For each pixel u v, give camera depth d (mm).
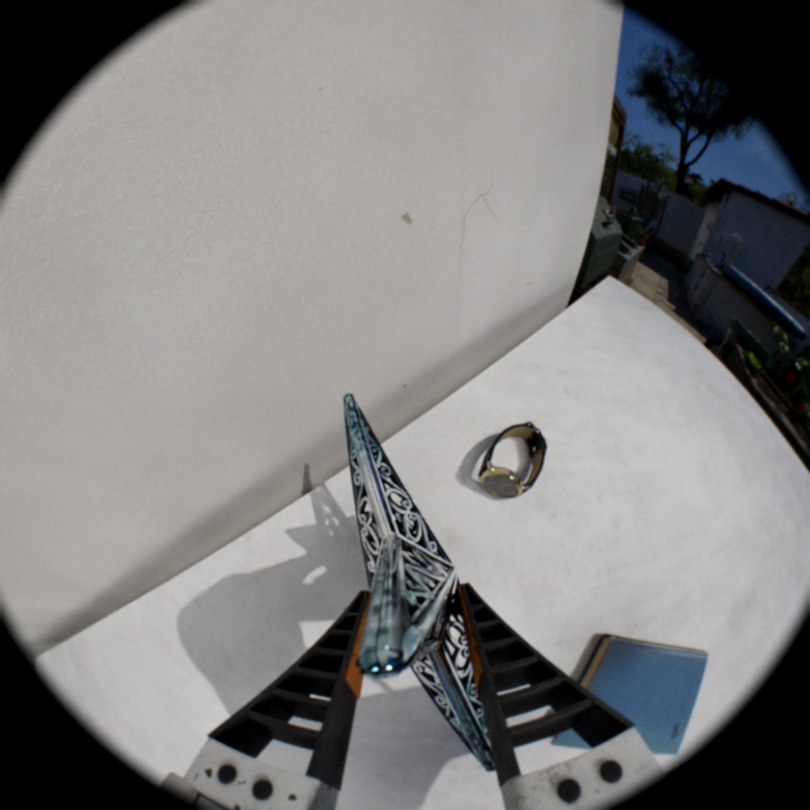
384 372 263
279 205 101
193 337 115
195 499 184
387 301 203
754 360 532
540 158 169
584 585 153
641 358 318
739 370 613
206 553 242
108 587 115
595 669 87
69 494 67
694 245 2556
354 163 105
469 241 210
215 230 87
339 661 50
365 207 133
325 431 261
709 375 279
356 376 240
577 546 178
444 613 66
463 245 210
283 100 52
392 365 264
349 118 79
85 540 83
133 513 129
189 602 150
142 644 90
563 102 108
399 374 282
